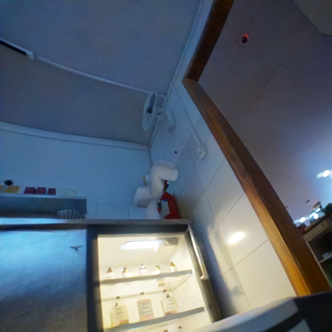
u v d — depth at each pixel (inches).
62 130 73.96
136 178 80.24
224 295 38.82
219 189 41.77
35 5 48.00
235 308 35.60
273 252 28.86
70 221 32.33
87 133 79.97
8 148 58.63
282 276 27.07
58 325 23.45
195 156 51.89
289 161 154.10
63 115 69.43
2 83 56.86
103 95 69.73
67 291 26.45
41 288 25.03
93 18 51.65
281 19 67.04
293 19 68.28
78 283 27.99
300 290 23.98
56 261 28.23
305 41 76.64
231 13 60.93
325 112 119.49
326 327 6.24
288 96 100.51
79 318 25.06
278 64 82.80
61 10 49.29
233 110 98.74
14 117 64.21
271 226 29.14
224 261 39.34
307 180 192.27
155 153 86.40
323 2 42.55
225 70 78.86
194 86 57.53
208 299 36.20
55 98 63.77
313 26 72.60
